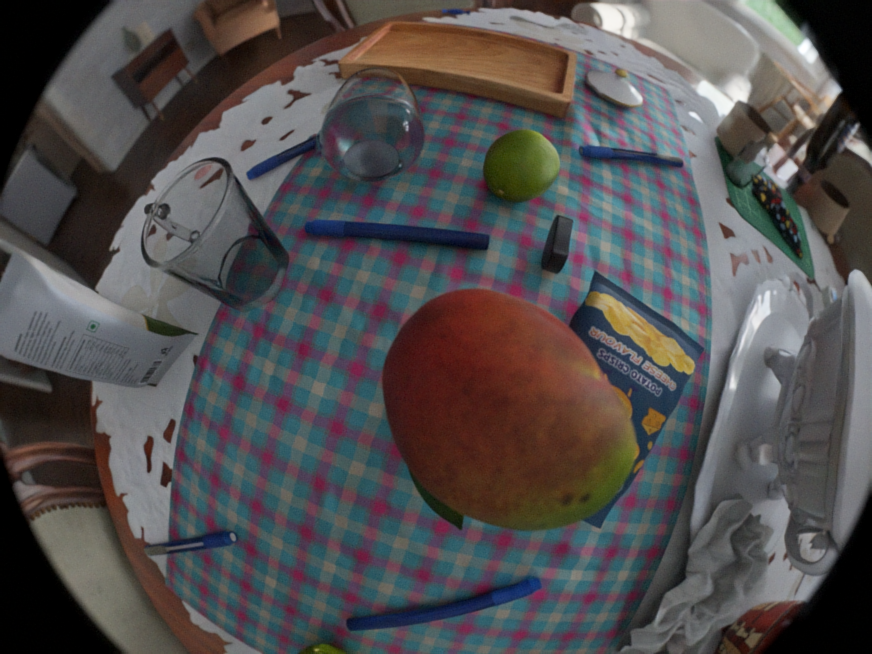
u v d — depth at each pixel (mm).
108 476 184
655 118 306
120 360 145
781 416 161
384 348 225
